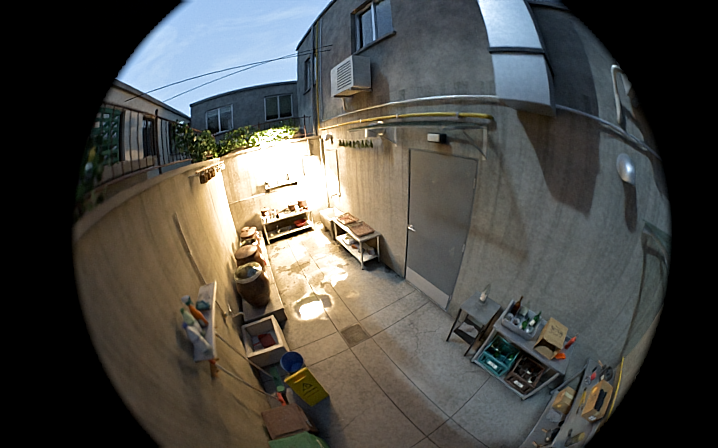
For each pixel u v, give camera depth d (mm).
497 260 1743
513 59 631
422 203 2478
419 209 2559
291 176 4518
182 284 946
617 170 448
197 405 403
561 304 1121
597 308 735
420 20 1237
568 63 401
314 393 1483
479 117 1364
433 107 1795
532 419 834
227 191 3804
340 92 2591
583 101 496
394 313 2691
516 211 1437
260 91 5894
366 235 3448
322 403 1512
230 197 3904
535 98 672
